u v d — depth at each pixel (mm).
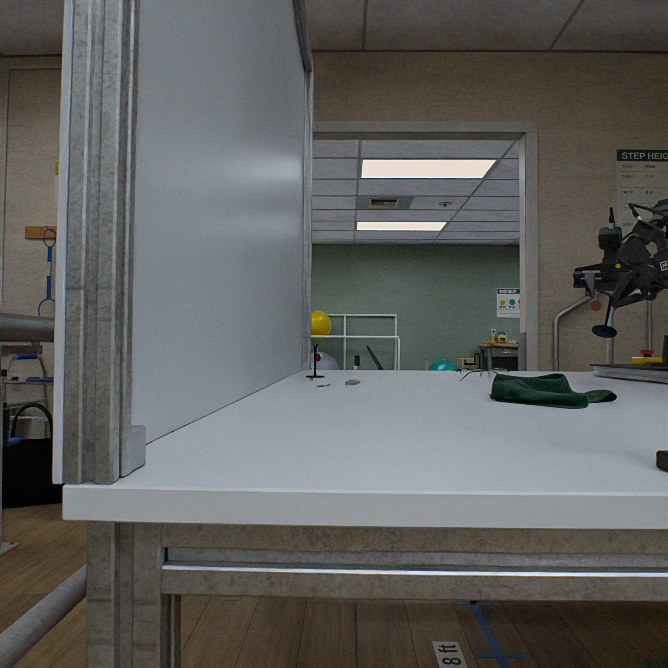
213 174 686
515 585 326
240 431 539
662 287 1090
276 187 1274
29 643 550
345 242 8801
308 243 2002
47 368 3715
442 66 3696
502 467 384
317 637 1536
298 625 1603
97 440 326
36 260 3735
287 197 1498
